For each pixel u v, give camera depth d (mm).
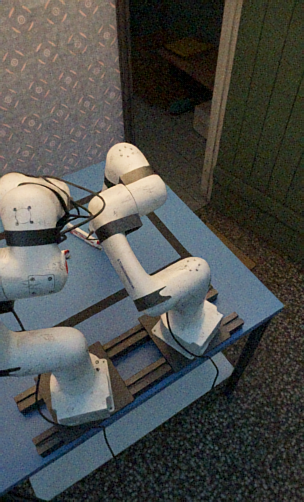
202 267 780
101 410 818
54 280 550
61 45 1081
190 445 1646
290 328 1974
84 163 1427
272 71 1614
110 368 940
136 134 2909
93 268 1172
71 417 809
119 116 1369
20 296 557
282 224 2101
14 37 999
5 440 885
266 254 2253
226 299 1110
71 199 763
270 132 1804
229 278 1154
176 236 1249
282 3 1425
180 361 952
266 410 1734
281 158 1847
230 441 1657
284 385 1801
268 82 1658
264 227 2217
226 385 1700
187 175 2644
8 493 961
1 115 1125
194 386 1568
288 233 2109
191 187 2575
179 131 2934
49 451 858
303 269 2192
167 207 1326
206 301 967
